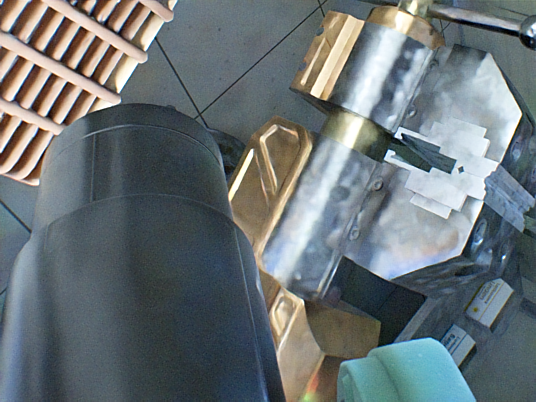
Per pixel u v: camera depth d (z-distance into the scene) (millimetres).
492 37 1561
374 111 1029
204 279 83
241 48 1222
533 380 2052
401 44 1048
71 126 111
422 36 1070
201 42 1152
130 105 112
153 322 74
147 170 99
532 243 2086
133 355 70
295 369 887
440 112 944
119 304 76
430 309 1697
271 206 1020
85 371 69
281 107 1350
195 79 1169
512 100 895
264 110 1317
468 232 853
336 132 1057
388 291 1922
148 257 82
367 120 1049
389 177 971
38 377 70
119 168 99
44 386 69
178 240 86
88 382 68
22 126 551
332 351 927
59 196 98
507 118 888
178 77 1141
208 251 87
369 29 1073
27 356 74
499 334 2114
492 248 922
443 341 1777
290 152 1049
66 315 76
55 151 109
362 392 62
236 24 1195
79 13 550
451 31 1717
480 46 1724
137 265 81
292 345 888
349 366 68
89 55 576
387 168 978
